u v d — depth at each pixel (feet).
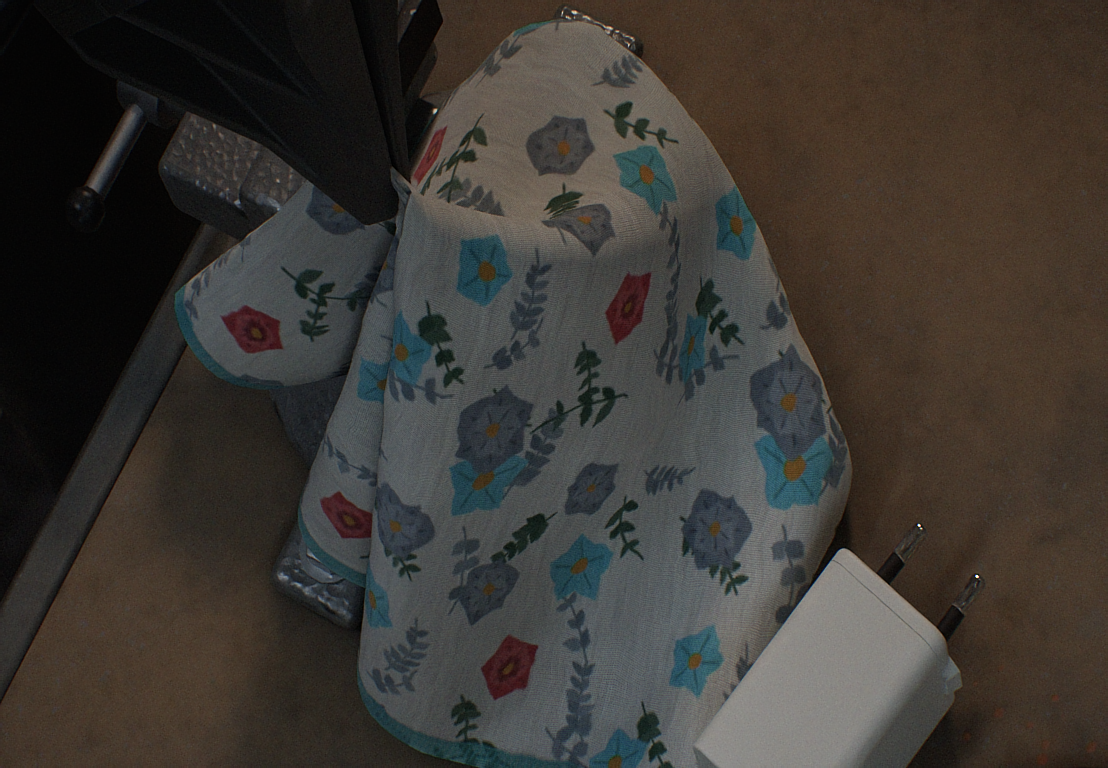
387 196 2.100
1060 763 2.326
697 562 2.400
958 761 2.344
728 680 2.364
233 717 2.477
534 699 2.410
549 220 2.186
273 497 2.546
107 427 2.603
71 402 4.281
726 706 2.279
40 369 4.210
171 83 2.058
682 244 2.286
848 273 2.520
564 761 2.402
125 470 2.583
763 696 2.273
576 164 2.271
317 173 2.116
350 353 2.310
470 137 2.317
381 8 1.997
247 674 2.489
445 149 2.341
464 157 2.307
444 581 2.304
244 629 2.505
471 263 2.135
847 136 2.569
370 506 2.342
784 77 2.602
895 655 2.265
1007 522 2.410
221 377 2.342
